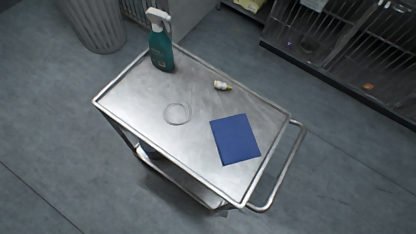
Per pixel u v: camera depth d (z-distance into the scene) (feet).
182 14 6.090
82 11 4.917
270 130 2.854
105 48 6.124
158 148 2.545
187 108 2.860
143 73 3.042
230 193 2.471
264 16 6.991
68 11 4.945
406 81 5.771
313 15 7.069
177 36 6.525
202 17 7.269
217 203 4.460
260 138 2.792
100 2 4.933
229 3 7.106
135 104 2.828
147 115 2.779
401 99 5.480
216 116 2.866
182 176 4.621
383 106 5.910
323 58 6.309
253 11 6.910
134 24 6.929
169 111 2.832
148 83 2.981
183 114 2.833
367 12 4.936
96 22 5.291
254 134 2.808
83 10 4.906
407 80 5.755
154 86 2.969
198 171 2.541
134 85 2.947
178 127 2.750
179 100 2.914
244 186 2.519
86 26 5.316
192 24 6.929
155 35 2.566
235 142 2.688
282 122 2.921
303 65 6.659
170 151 2.610
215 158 2.626
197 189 4.539
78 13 4.960
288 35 6.572
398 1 4.042
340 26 6.967
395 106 5.711
